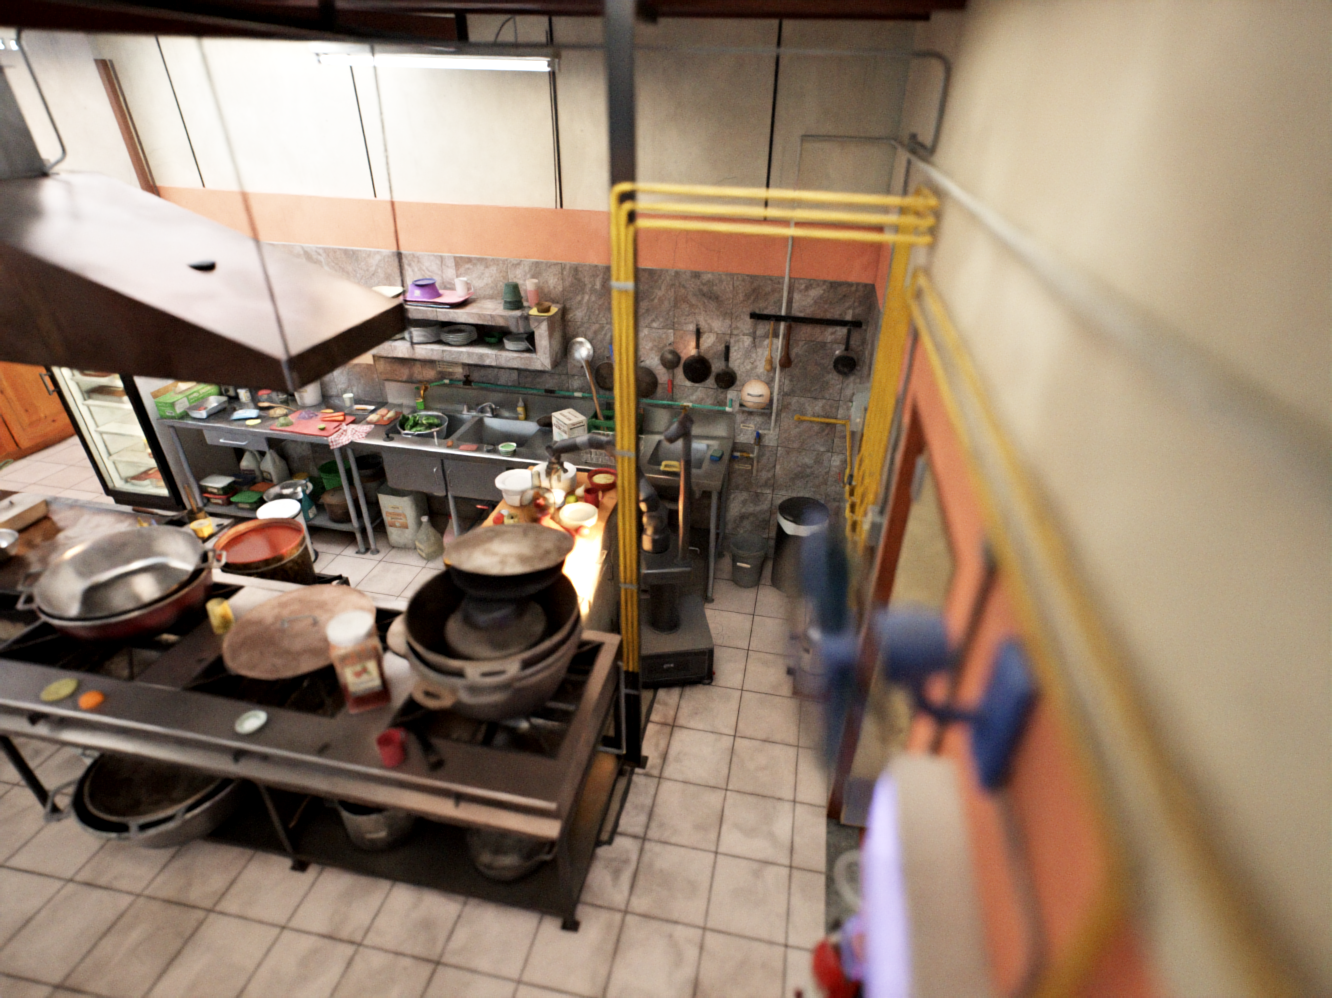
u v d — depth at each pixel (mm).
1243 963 431
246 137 4239
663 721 3665
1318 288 488
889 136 3597
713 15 2954
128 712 2542
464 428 4586
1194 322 636
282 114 4129
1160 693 619
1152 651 640
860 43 3423
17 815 3111
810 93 3568
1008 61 1442
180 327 2356
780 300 4064
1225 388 542
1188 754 569
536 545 2667
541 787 2317
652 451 4366
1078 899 725
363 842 2840
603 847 3043
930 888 1031
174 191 4450
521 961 2635
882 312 3176
